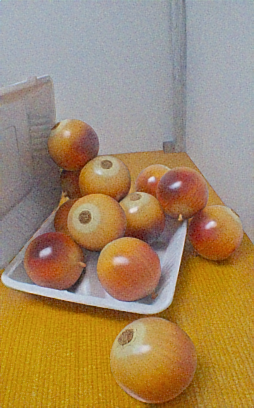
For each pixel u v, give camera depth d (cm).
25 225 45.9
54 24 69.7
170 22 72.0
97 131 84.4
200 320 35.9
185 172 45.1
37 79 40.9
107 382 29.3
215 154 62.4
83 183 45.0
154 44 74.5
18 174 46.9
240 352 31.2
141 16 70.8
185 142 85.2
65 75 76.3
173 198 44.2
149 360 23.8
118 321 36.6
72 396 27.9
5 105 40.5
